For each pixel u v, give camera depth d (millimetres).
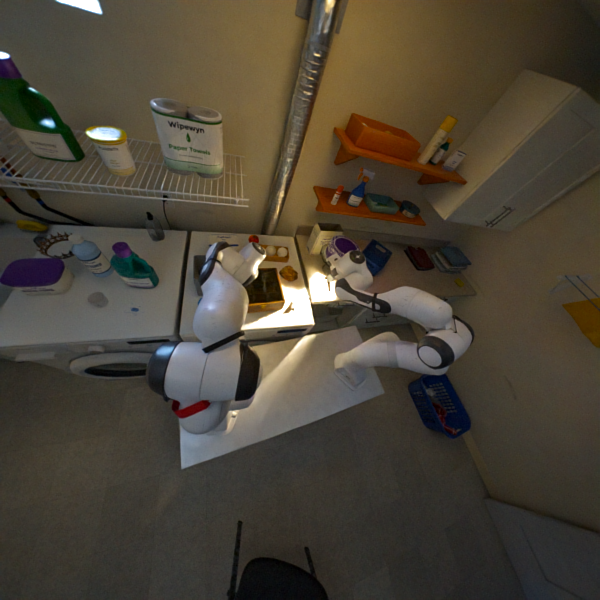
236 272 659
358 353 848
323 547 1284
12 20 545
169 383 336
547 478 1385
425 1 663
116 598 968
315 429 1671
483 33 755
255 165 1074
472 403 1891
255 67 743
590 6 700
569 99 754
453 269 1795
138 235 1117
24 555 959
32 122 562
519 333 1555
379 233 1738
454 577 1357
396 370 2182
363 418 1820
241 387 362
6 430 1178
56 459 1176
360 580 1238
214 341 380
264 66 745
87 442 1257
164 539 1125
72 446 1227
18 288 750
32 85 662
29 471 1118
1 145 599
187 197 1155
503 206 1263
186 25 624
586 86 978
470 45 781
